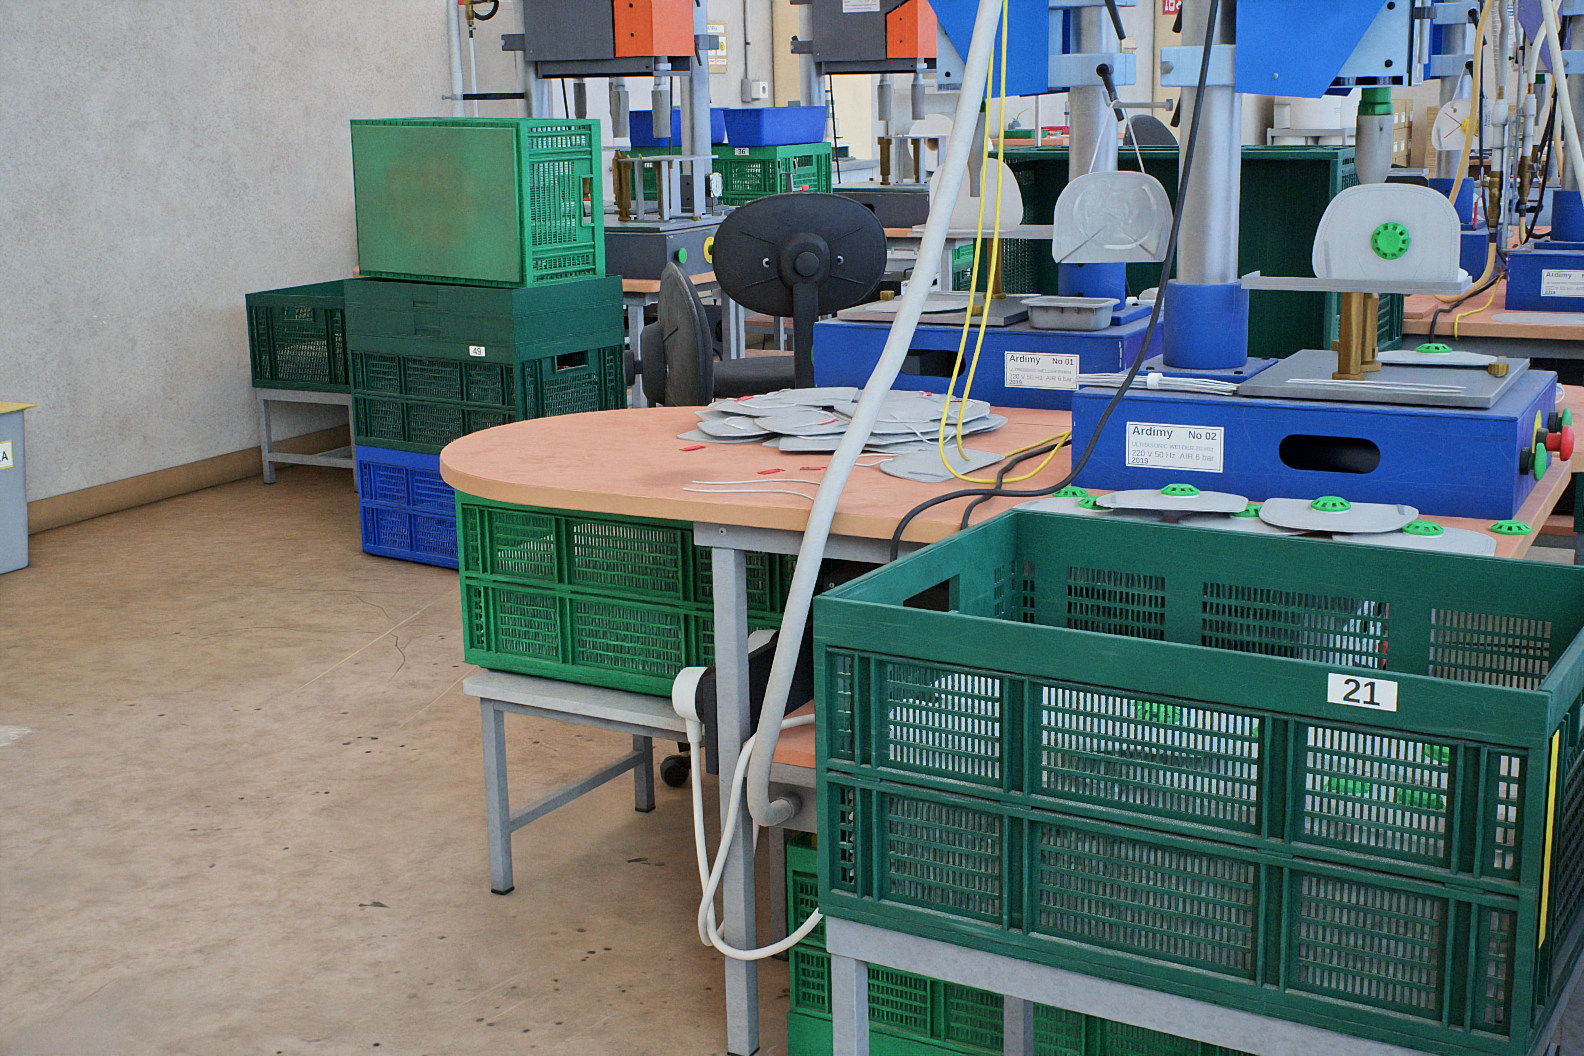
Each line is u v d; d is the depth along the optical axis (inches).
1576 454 93.91
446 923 113.52
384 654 168.01
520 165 185.60
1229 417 84.26
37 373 216.44
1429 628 70.59
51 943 111.92
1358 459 91.59
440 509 196.24
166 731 148.83
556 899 116.56
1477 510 80.35
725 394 192.39
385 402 197.89
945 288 264.30
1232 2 86.29
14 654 170.30
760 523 85.95
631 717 108.49
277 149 247.26
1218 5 86.19
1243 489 84.64
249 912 115.60
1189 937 61.30
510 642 115.84
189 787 136.69
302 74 250.19
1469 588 69.57
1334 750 57.62
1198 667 58.99
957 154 85.77
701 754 141.29
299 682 160.52
